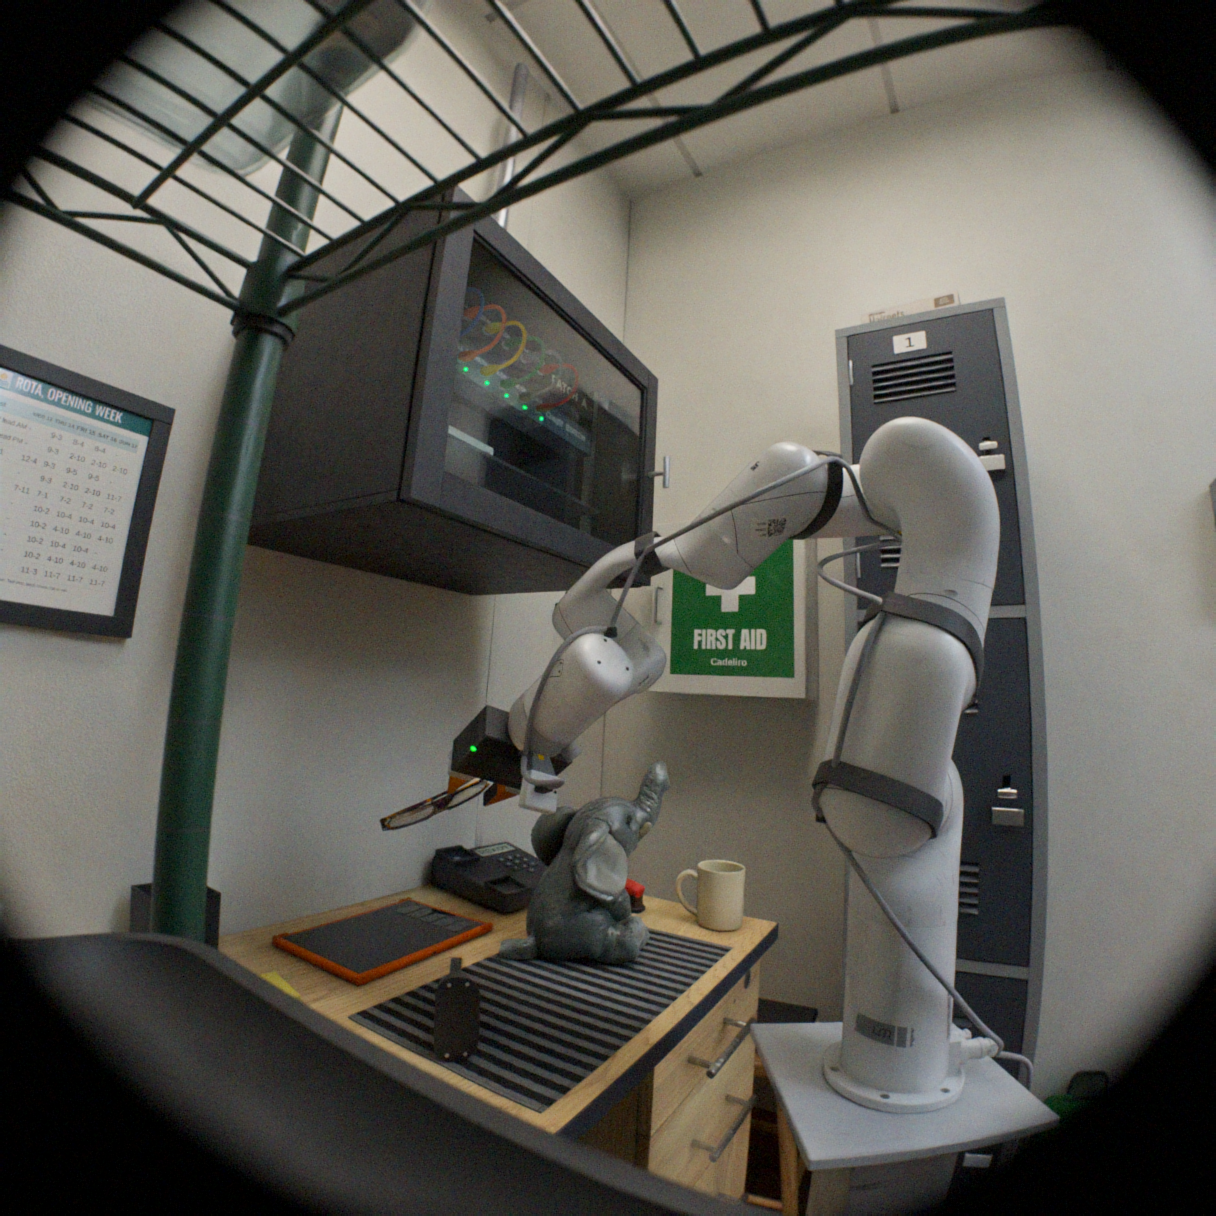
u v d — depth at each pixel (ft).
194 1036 0.614
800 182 5.648
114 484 2.347
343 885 3.208
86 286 2.273
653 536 2.169
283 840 2.940
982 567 1.717
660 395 5.986
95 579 2.271
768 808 4.734
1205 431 3.684
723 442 5.542
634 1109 2.217
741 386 5.559
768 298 5.590
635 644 2.191
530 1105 1.648
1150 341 3.947
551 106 5.398
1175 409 3.805
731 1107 2.893
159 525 2.544
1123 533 3.869
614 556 2.170
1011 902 2.827
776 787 4.736
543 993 2.384
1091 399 4.105
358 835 3.323
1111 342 4.086
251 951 2.481
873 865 1.729
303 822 3.045
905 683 1.512
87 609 2.239
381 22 3.655
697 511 5.541
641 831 3.009
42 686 2.108
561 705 2.011
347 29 0.625
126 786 2.346
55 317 2.171
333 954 2.487
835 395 5.098
